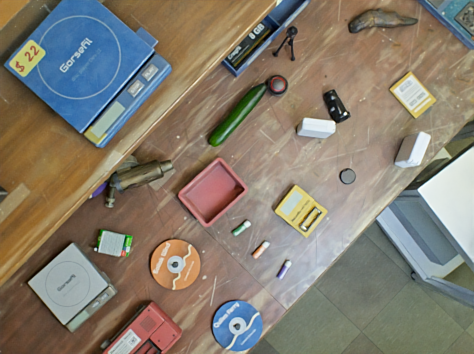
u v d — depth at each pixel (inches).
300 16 41.78
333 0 41.85
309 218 40.21
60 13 21.08
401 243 64.29
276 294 40.30
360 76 41.41
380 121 41.15
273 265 40.45
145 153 41.13
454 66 41.40
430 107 41.19
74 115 20.79
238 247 40.57
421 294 69.23
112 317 40.29
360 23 40.74
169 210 40.81
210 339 40.11
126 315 40.29
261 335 40.10
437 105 41.20
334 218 40.66
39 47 20.99
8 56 22.06
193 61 21.98
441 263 59.73
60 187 21.67
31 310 40.38
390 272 69.47
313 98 41.32
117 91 20.88
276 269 40.43
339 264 69.59
